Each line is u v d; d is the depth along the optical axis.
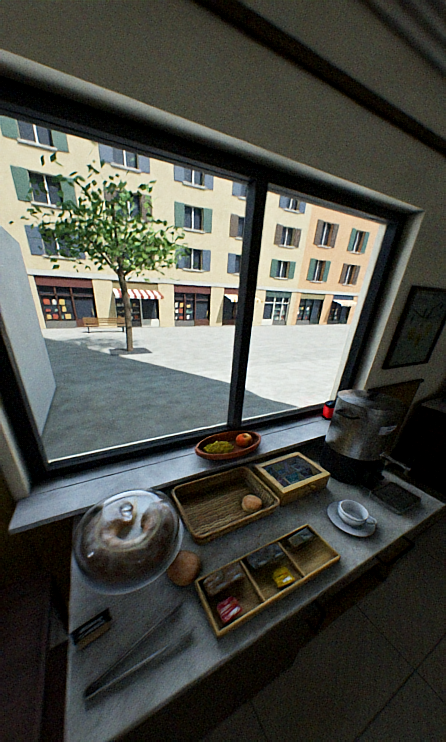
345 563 0.698
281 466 1.064
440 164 1.031
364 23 0.689
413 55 0.790
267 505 0.885
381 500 0.906
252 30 0.577
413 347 1.530
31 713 0.495
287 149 0.733
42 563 0.930
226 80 0.604
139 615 0.569
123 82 0.528
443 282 1.407
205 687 0.553
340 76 0.701
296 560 0.698
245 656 0.594
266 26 0.583
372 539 0.773
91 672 0.479
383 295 1.307
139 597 0.604
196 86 0.583
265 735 0.797
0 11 0.428
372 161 0.879
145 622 0.557
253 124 0.668
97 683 0.466
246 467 1.001
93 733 0.412
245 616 0.553
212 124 0.627
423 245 1.194
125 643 0.521
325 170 0.813
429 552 1.415
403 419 1.921
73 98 0.546
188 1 0.522
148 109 0.572
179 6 0.519
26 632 0.616
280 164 0.777
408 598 1.186
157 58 0.536
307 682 0.911
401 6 0.694
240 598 0.603
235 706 0.760
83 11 0.467
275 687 0.897
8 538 0.826
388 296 1.287
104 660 0.496
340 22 0.662
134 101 0.550
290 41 0.615
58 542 0.924
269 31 0.589
